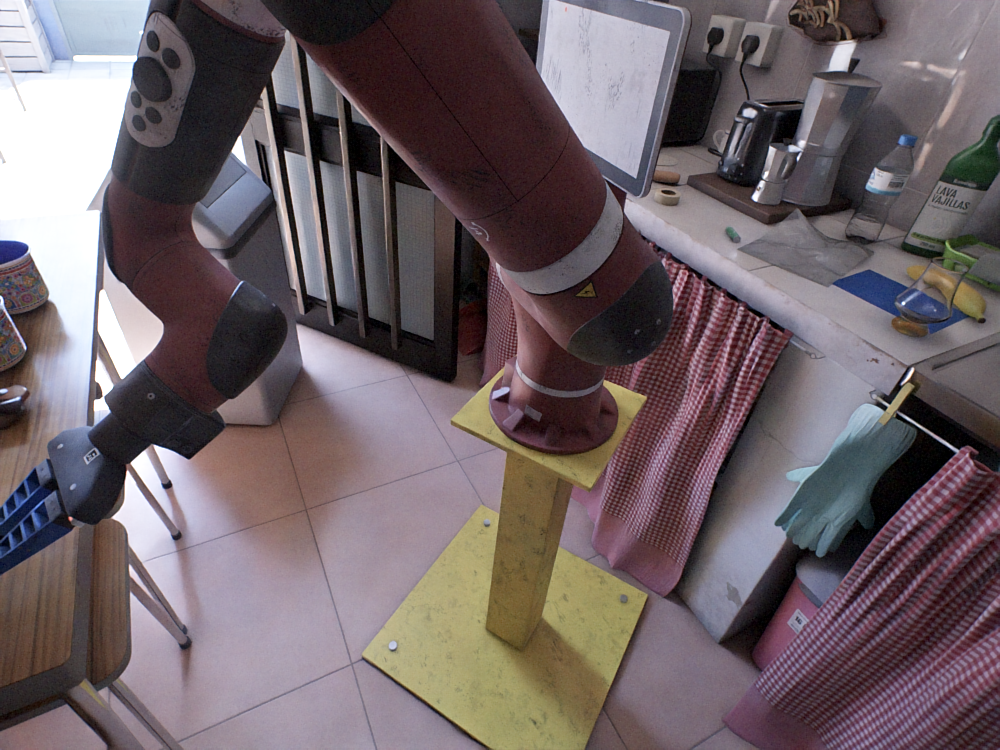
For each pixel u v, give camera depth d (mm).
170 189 514
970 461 736
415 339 1995
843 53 1255
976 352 856
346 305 2087
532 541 1043
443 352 1952
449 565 1442
